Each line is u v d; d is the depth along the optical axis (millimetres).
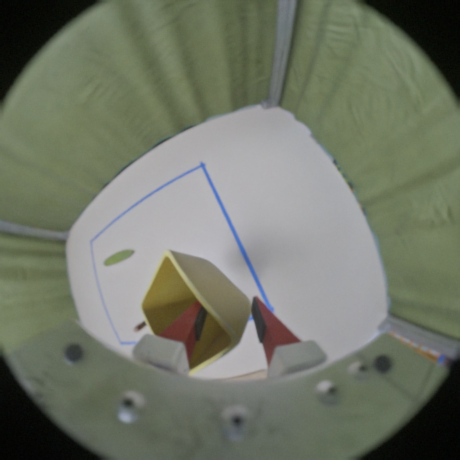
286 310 266
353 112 155
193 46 118
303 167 329
